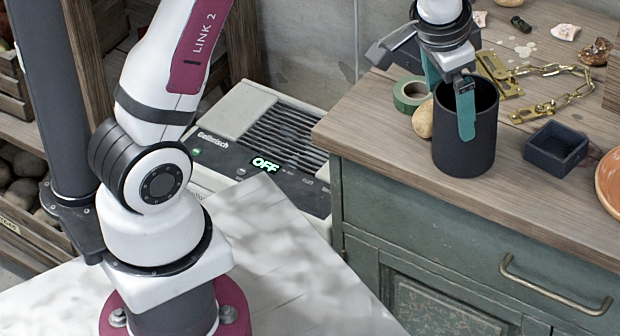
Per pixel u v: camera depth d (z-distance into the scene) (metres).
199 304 1.267
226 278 1.370
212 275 1.229
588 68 1.593
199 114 2.512
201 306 1.272
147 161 1.113
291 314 1.385
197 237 1.205
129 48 2.233
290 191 1.896
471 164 1.465
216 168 1.943
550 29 1.689
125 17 2.228
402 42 1.301
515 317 1.594
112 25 2.202
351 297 1.398
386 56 1.295
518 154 1.510
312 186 1.901
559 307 1.526
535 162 1.487
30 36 1.101
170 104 1.097
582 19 1.702
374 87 1.618
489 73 1.619
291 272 1.431
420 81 1.593
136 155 1.110
